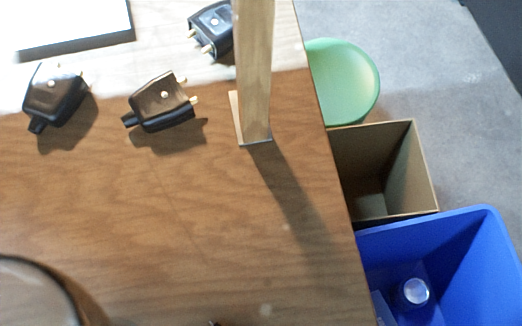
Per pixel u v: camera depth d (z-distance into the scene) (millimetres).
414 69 1465
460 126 1403
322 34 1504
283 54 446
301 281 377
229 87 434
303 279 377
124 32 452
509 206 1324
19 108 425
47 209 394
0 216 392
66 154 411
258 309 370
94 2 447
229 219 393
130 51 445
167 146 414
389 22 1521
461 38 1503
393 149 1194
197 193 400
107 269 379
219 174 406
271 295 373
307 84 436
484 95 1437
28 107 402
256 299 372
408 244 1070
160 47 447
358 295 374
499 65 1472
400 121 1052
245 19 267
